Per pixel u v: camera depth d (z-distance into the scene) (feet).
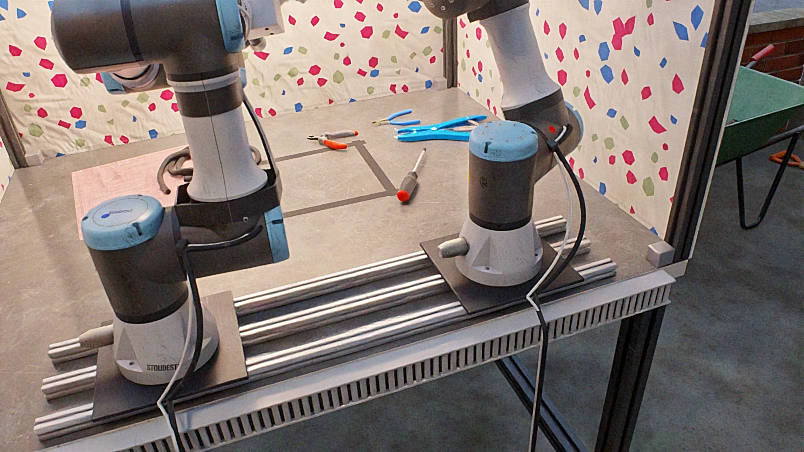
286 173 3.989
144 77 2.384
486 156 2.479
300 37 4.627
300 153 4.239
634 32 2.967
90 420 2.257
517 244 2.671
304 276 3.017
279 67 4.687
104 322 2.656
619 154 3.309
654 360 6.049
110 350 2.500
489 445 5.305
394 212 3.496
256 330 2.594
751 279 7.044
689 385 5.745
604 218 3.328
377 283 2.939
